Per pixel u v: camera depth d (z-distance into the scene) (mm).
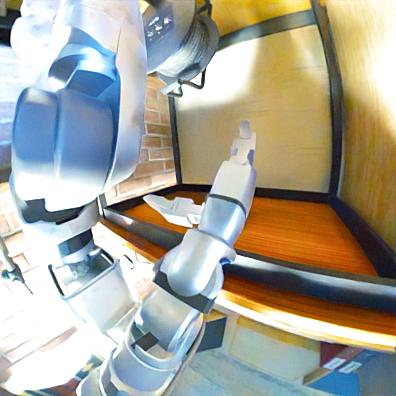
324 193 429
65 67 74
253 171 130
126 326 198
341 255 189
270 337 732
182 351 84
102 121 88
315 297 135
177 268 110
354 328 78
